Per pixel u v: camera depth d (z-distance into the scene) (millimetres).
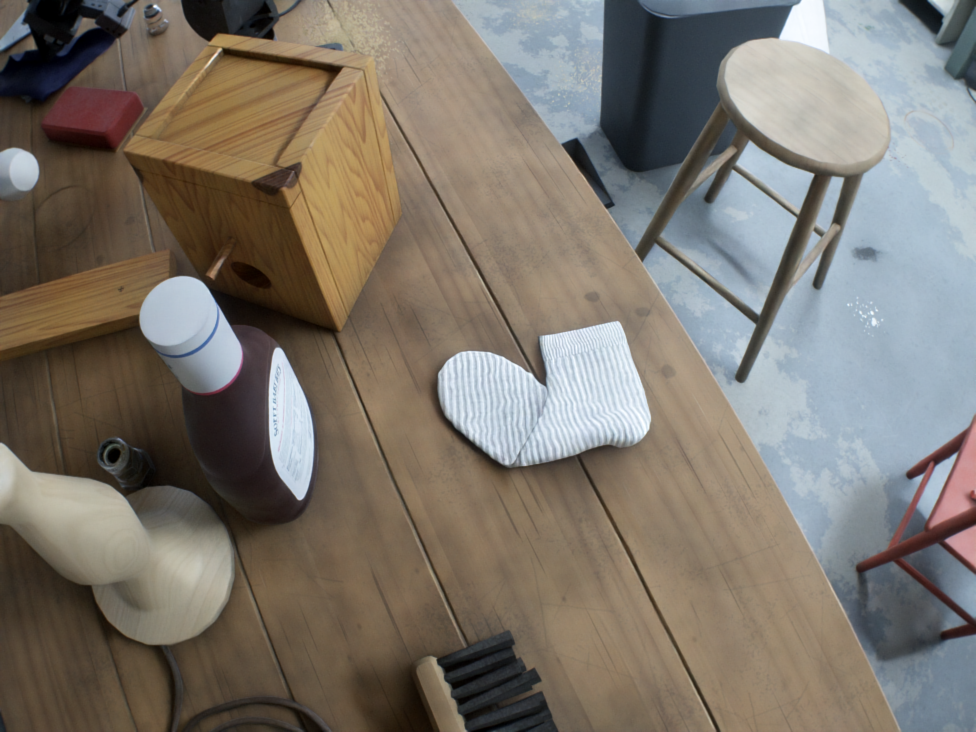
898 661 1253
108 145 700
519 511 533
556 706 471
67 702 471
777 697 462
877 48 2035
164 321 337
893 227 1711
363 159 527
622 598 502
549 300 607
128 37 801
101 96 710
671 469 542
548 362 576
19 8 876
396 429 564
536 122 694
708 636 486
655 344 587
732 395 1527
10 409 582
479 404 563
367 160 535
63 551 361
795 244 1182
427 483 544
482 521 531
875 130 1055
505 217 645
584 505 533
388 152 569
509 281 616
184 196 482
